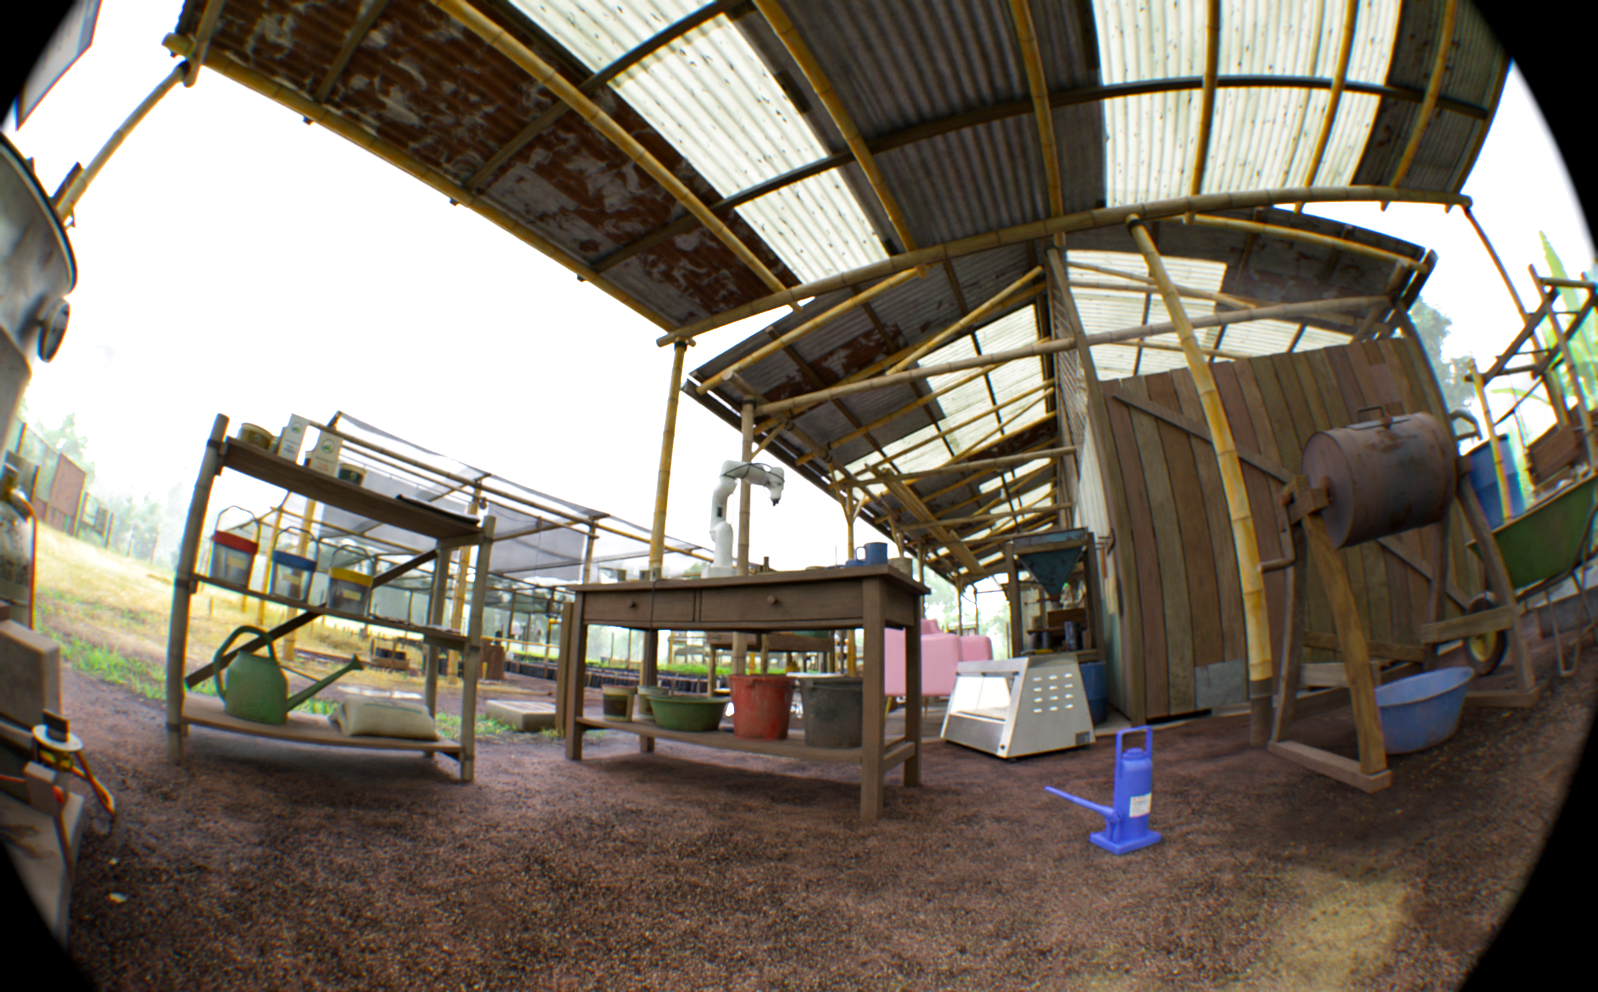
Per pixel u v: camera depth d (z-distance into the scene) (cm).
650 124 201.7
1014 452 744.2
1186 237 294.2
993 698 284.0
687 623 191.2
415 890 57.2
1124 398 284.7
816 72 165.6
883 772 142.5
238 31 69.8
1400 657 83.3
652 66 169.6
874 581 159.4
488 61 149.3
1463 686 39.7
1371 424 88.2
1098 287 381.0
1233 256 282.2
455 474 465.7
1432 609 75.1
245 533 759.2
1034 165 219.0
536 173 221.4
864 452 633.3
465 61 145.4
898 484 633.4
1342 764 65.9
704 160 227.8
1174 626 234.6
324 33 99.6
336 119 139.6
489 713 263.3
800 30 155.8
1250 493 228.0
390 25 112.3
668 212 262.7
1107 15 122.7
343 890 46.9
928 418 596.0
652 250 294.7
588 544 614.6
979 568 1170.7
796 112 199.9
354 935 36.9
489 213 227.9
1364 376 189.4
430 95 156.0
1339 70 78.2
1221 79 126.7
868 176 224.8
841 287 330.0
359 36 107.6
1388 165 111.8
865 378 501.1
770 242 293.6
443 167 201.1
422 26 119.6
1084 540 351.6
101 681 56.3
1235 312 262.5
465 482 475.2
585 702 453.9
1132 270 358.1
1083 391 349.0
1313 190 151.6
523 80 163.1
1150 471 266.9
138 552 1436.8
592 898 73.3
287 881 40.4
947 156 220.9
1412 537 149.9
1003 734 209.4
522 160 209.5
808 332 404.2
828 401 522.4
